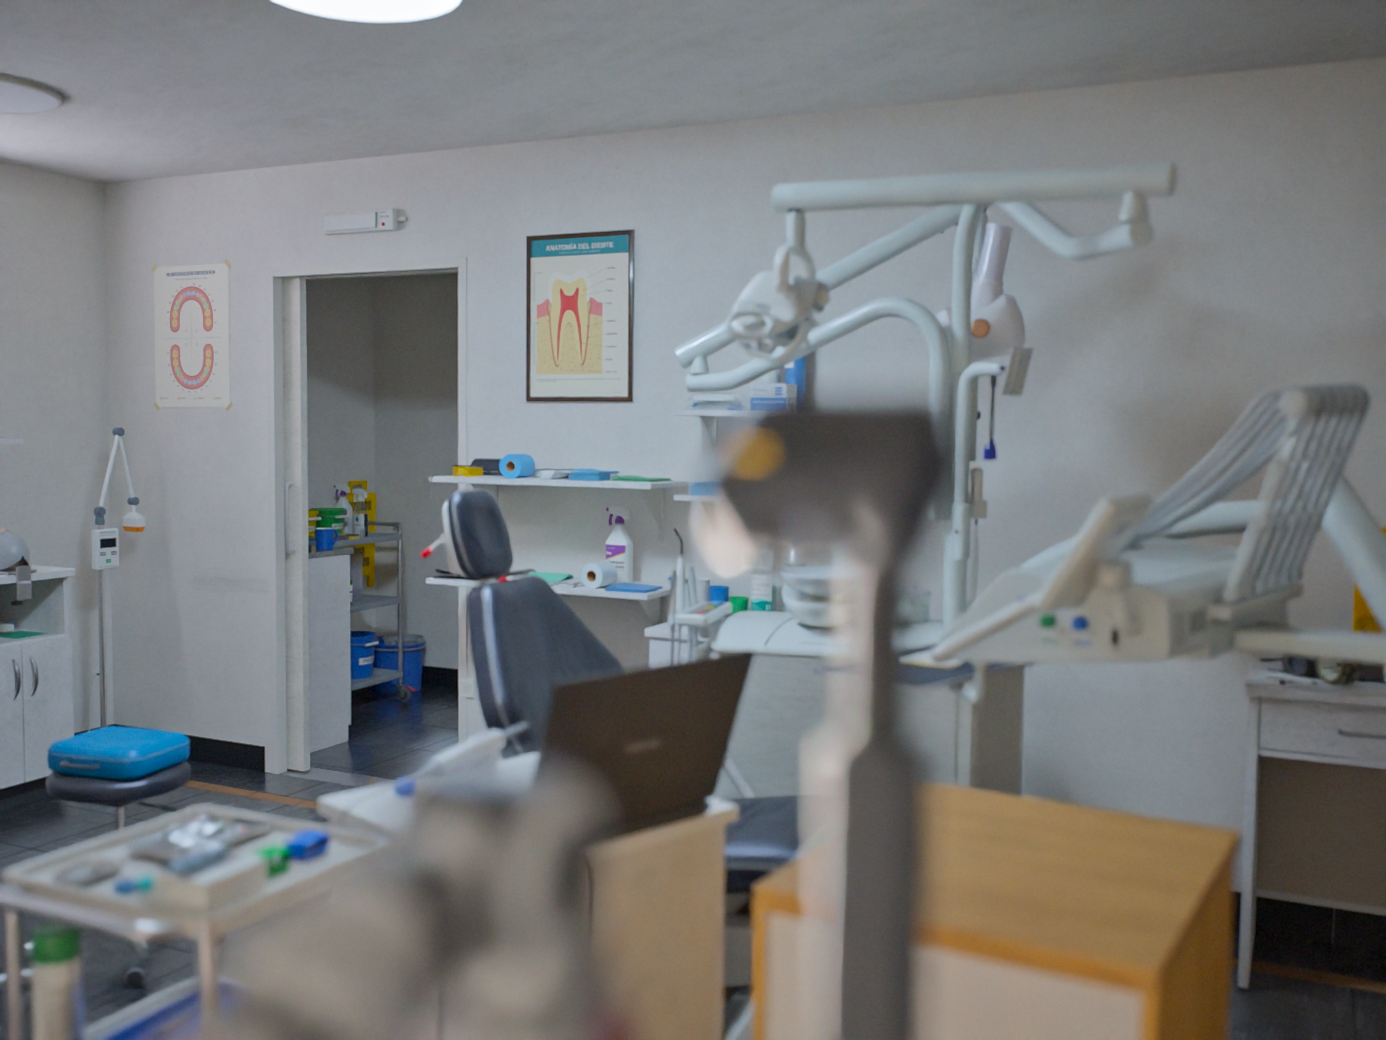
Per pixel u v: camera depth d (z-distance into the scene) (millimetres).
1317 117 3624
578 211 4645
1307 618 3704
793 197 2864
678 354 3804
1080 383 3936
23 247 5303
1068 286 3936
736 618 3603
